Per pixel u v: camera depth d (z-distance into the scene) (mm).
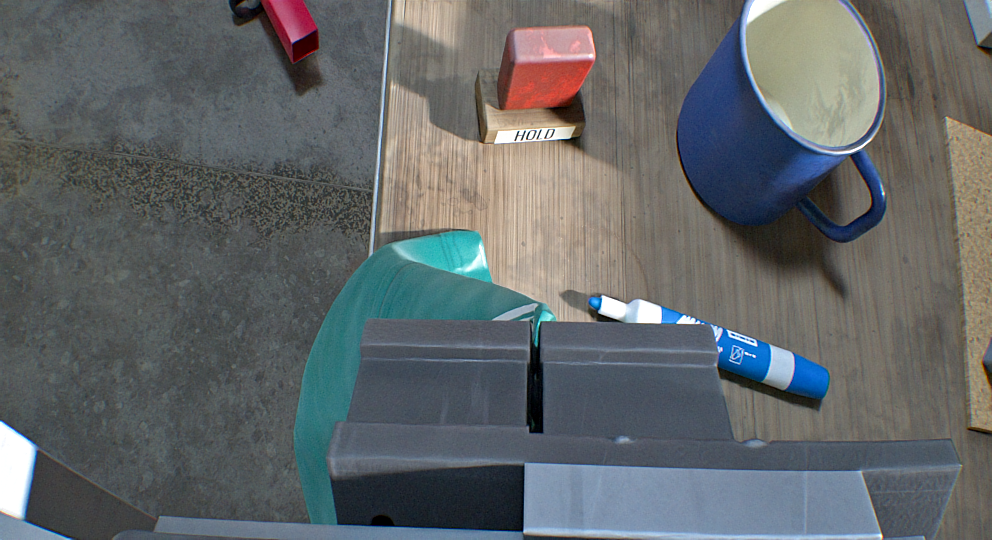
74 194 1114
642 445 90
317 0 1283
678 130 427
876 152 457
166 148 1161
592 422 98
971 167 466
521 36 360
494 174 403
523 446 90
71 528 511
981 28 498
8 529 838
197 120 1183
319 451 349
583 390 102
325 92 1238
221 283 1120
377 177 394
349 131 1227
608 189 414
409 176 393
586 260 399
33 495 437
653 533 81
